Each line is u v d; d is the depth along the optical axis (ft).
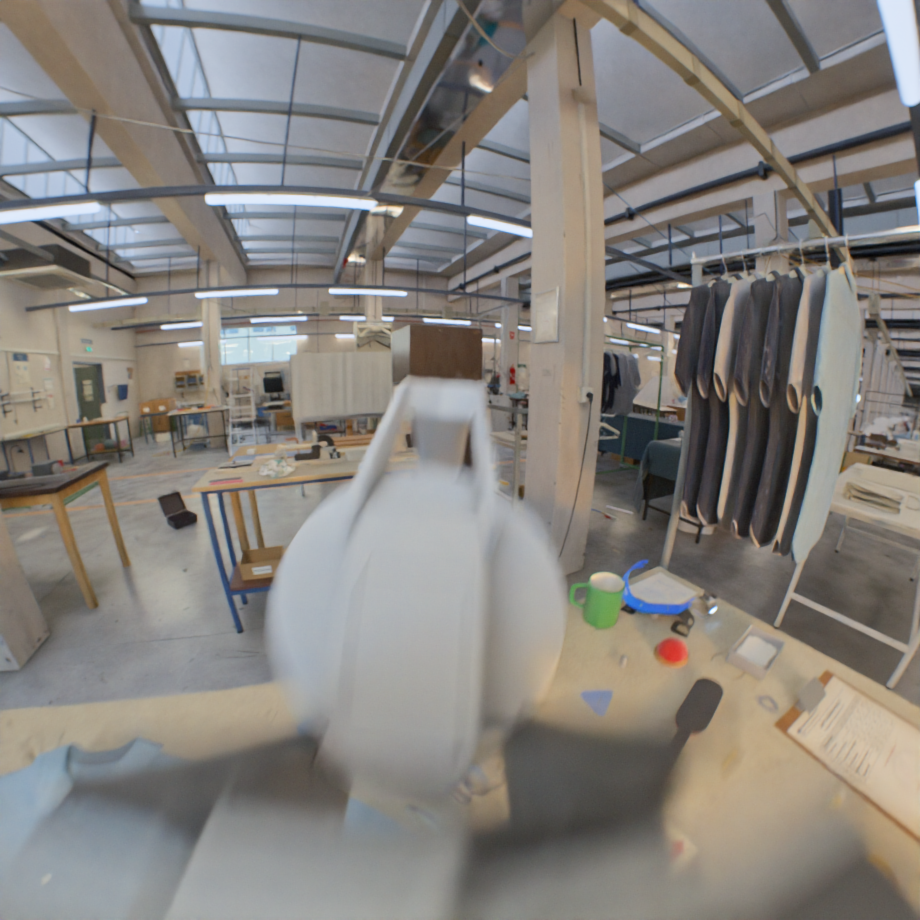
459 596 0.260
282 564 0.325
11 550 3.684
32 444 13.180
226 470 5.398
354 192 8.945
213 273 18.994
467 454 9.246
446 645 0.239
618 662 1.894
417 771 0.198
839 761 0.951
